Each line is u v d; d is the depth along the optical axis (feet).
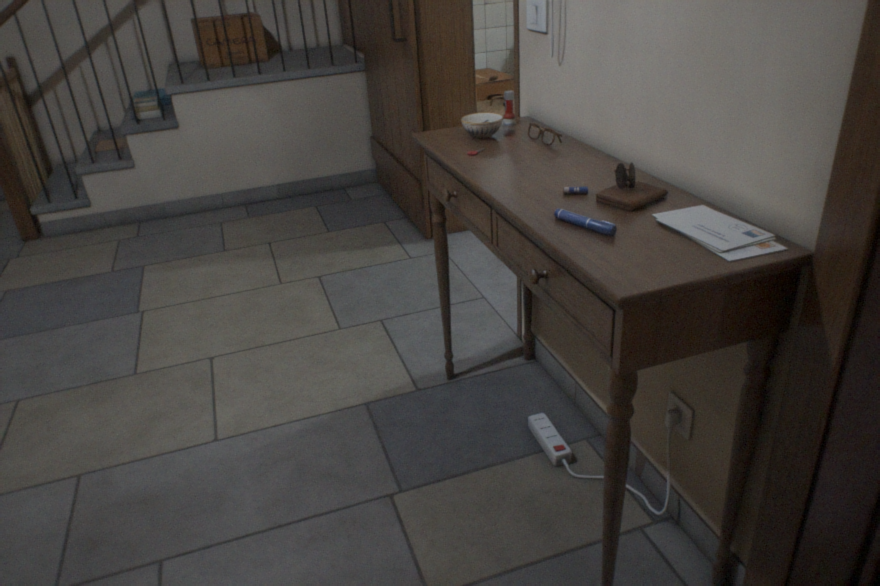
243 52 13.208
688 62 4.198
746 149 3.879
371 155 13.301
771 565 4.346
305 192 13.173
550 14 5.728
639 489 5.768
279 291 9.538
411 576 5.136
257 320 8.838
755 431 4.160
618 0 4.763
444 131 6.203
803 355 3.715
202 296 9.561
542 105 6.216
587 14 5.181
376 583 5.101
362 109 12.859
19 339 8.804
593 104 5.365
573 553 5.227
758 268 3.440
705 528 5.035
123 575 5.323
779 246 3.604
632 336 3.476
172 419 7.071
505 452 6.291
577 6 5.294
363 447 6.480
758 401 4.047
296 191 13.108
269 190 12.933
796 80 3.448
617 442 3.823
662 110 4.543
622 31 4.793
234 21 12.920
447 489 5.917
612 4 4.842
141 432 6.912
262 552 5.433
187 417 7.084
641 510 5.560
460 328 8.318
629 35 4.724
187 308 9.267
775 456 4.098
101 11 13.275
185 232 11.806
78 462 6.563
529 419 6.505
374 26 11.145
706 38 4.005
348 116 12.832
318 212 12.272
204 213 12.604
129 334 8.730
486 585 5.022
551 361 7.181
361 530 5.568
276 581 5.176
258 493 6.026
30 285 10.273
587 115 5.488
